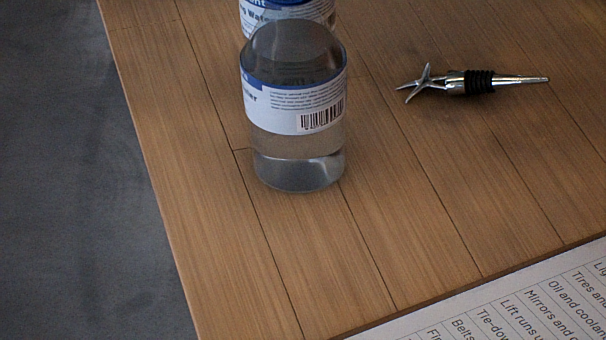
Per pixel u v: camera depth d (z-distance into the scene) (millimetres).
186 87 870
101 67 2149
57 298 1747
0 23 2258
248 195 785
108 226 1853
